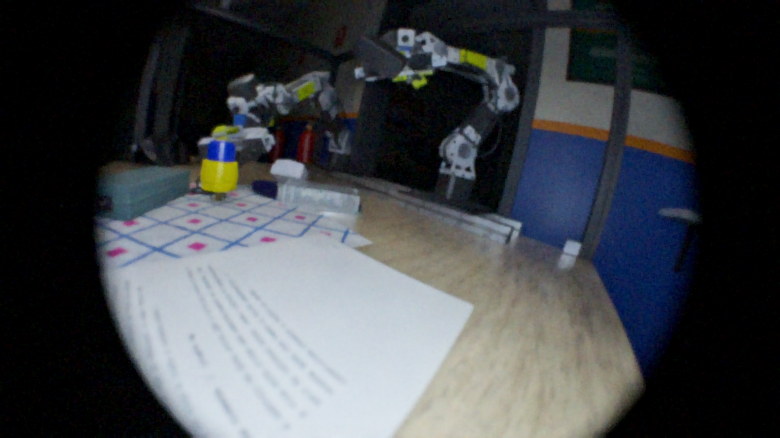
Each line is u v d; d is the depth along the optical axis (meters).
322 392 0.088
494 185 4.344
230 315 0.115
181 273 0.132
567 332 0.168
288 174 0.511
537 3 0.660
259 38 3.044
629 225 0.550
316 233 0.293
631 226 0.546
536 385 0.108
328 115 0.797
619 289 0.564
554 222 0.722
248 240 0.221
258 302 0.136
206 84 5.292
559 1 0.609
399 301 0.182
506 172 4.173
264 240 0.232
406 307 0.176
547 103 0.712
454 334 0.151
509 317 0.185
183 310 0.102
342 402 0.085
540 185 0.752
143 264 0.120
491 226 0.472
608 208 0.426
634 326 0.514
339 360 0.110
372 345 0.127
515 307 0.205
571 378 0.113
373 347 0.126
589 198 0.640
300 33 2.147
